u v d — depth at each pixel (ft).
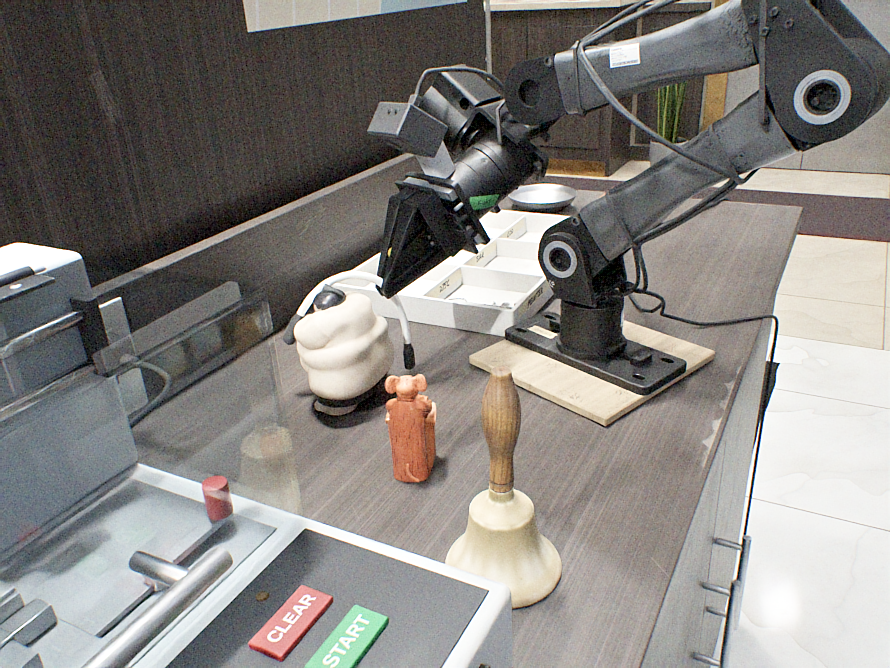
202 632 1.333
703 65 1.950
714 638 4.522
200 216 2.769
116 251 2.474
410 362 2.600
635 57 2.048
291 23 3.027
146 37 2.443
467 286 3.302
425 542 1.864
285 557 1.492
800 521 6.227
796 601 5.473
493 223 4.000
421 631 1.307
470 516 1.690
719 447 2.201
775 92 1.842
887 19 14.218
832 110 1.783
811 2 1.917
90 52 2.279
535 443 2.222
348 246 3.375
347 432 2.330
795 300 10.115
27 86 2.128
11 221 2.150
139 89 2.451
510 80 2.319
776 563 5.818
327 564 1.468
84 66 2.269
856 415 7.579
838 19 1.907
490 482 1.660
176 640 1.325
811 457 6.996
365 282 3.367
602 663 1.518
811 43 1.757
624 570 1.744
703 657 3.405
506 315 2.822
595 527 1.880
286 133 3.108
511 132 2.411
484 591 1.382
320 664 1.243
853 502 6.406
